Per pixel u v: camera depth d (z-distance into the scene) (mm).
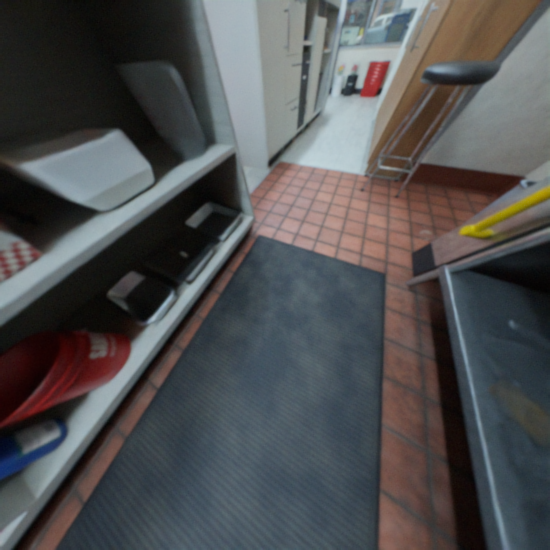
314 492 378
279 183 1252
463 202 999
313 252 812
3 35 300
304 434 436
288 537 345
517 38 594
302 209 1040
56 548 352
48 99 368
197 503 378
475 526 344
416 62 801
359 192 1122
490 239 451
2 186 355
